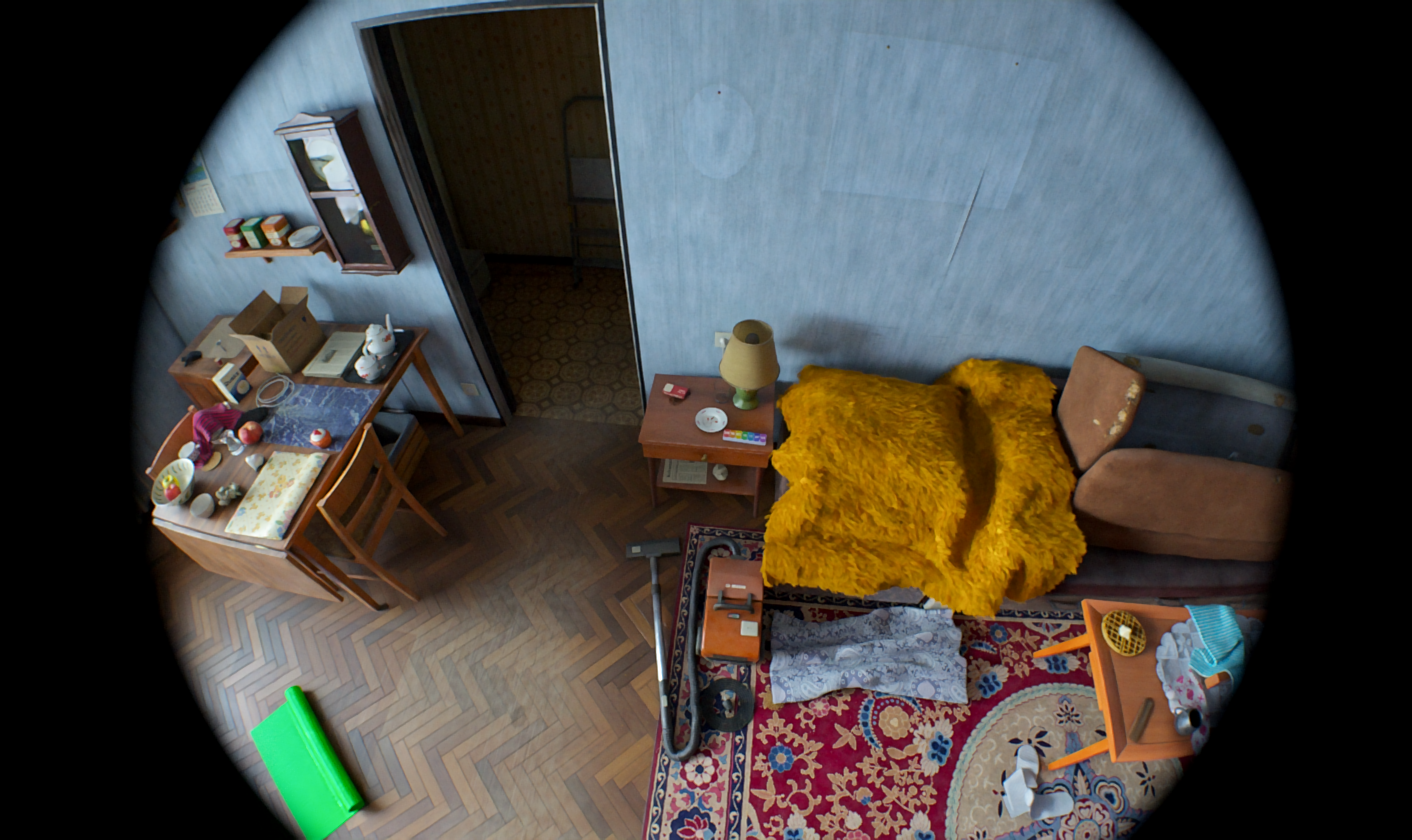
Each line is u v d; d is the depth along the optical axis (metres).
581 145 3.341
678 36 1.421
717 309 2.182
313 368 2.158
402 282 2.218
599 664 2.113
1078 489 1.865
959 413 2.185
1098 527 1.924
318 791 1.697
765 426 2.224
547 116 3.204
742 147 1.663
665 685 2.025
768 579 2.103
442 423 2.964
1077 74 1.345
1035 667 2.099
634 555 2.396
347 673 2.024
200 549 1.733
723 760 1.879
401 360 2.224
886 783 1.822
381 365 2.198
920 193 1.713
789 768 1.862
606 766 1.859
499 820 1.714
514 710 1.978
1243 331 1.913
